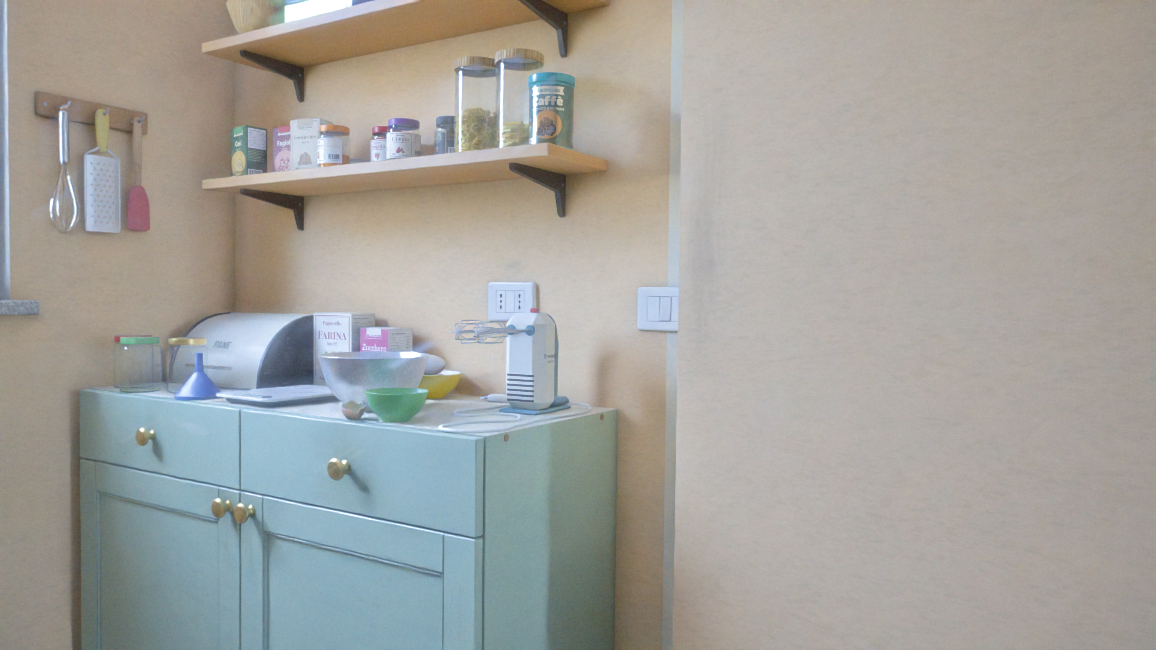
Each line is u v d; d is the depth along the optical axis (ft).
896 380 3.478
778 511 3.759
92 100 6.134
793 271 3.698
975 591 3.337
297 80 6.609
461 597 4.112
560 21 5.269
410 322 6.112
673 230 4.977
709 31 3.883
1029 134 3.201
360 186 6.036
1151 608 3.030
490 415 4.826
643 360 5.103
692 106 3.936
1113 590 3.090
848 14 3.548
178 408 5.321
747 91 3.792
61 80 5.949
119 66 6.293
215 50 6.216
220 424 5.096
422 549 4.242
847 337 3.580
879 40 3.484
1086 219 3.109
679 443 4.011
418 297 6.065
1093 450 3.113
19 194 5.741
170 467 5.381
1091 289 3.105
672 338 4.996
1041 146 3.181
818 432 3.655
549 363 4.944
